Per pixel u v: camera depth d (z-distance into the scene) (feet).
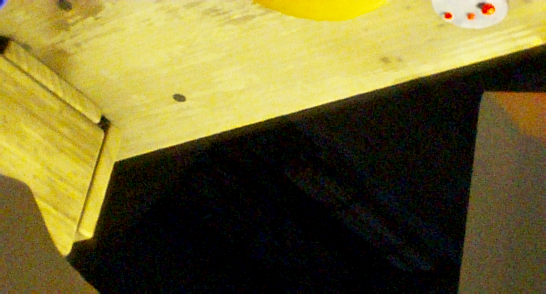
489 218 0.490
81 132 1.661
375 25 1.427
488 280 0.488
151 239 5.656
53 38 1.578
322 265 5.689
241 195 5.280
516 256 0.447
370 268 5.960
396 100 5.177
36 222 0.348
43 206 1.578
